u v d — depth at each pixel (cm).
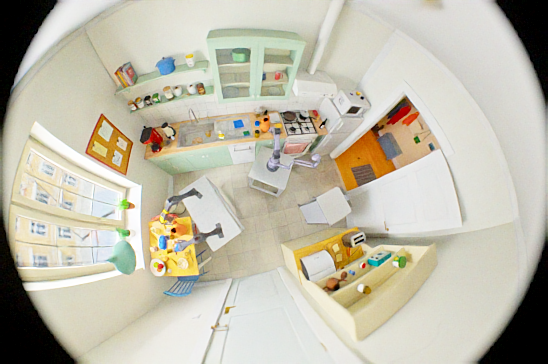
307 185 277.6
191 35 86.9
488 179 42.5
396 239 157.5
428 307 32.4
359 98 177.6
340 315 57.2
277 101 205.5
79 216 52.2
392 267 87.0
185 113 176.9
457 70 33.8
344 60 149.1
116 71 69.6
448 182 83.0
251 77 128.7
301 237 235.1
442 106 82.3
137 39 62.7
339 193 185.3
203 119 195.3
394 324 37.4
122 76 76.9
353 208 245.0
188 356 34.3
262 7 79.6
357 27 101.6
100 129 75.3
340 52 137.0
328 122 218.9
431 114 97.1
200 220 154.7
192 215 155.0
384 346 26.4
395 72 124.7
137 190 137.2
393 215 153.7
